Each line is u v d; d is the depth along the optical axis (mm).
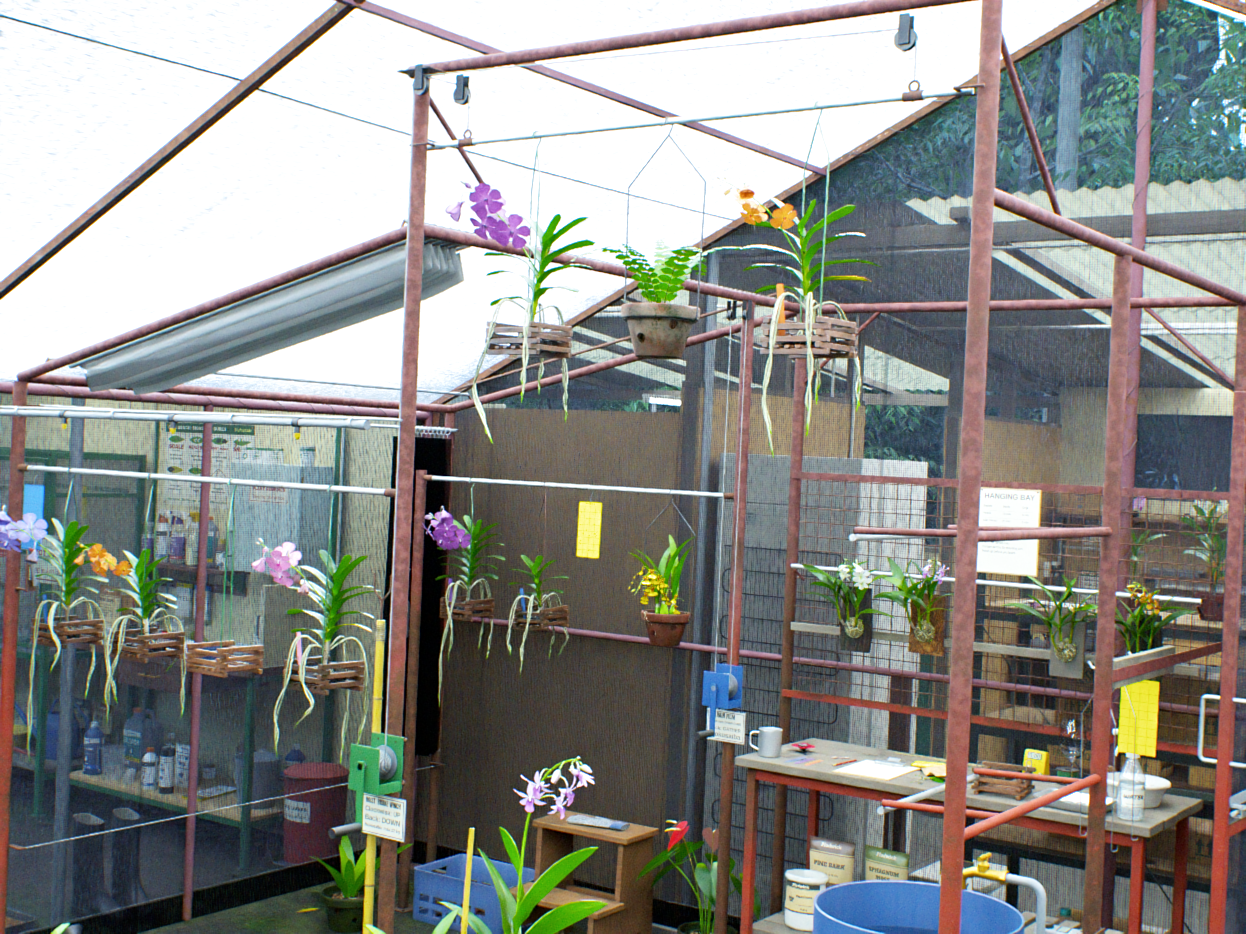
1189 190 5023
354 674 4150
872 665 5637
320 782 6466
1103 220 5182
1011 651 5079
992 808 4612
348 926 5845
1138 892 4391
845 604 5335
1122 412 3812
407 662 6374
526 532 6605
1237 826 3996
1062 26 5228
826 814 5731
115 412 4560
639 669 6222
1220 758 3931
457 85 3908
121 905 5683
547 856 5852
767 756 5126
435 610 6500
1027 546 5112
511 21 4154
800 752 5249
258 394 5735
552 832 5872
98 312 5004
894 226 5618
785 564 5852
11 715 4959
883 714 6052
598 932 5509
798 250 5940
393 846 3994
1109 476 3816
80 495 5474
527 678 6546
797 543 5646
